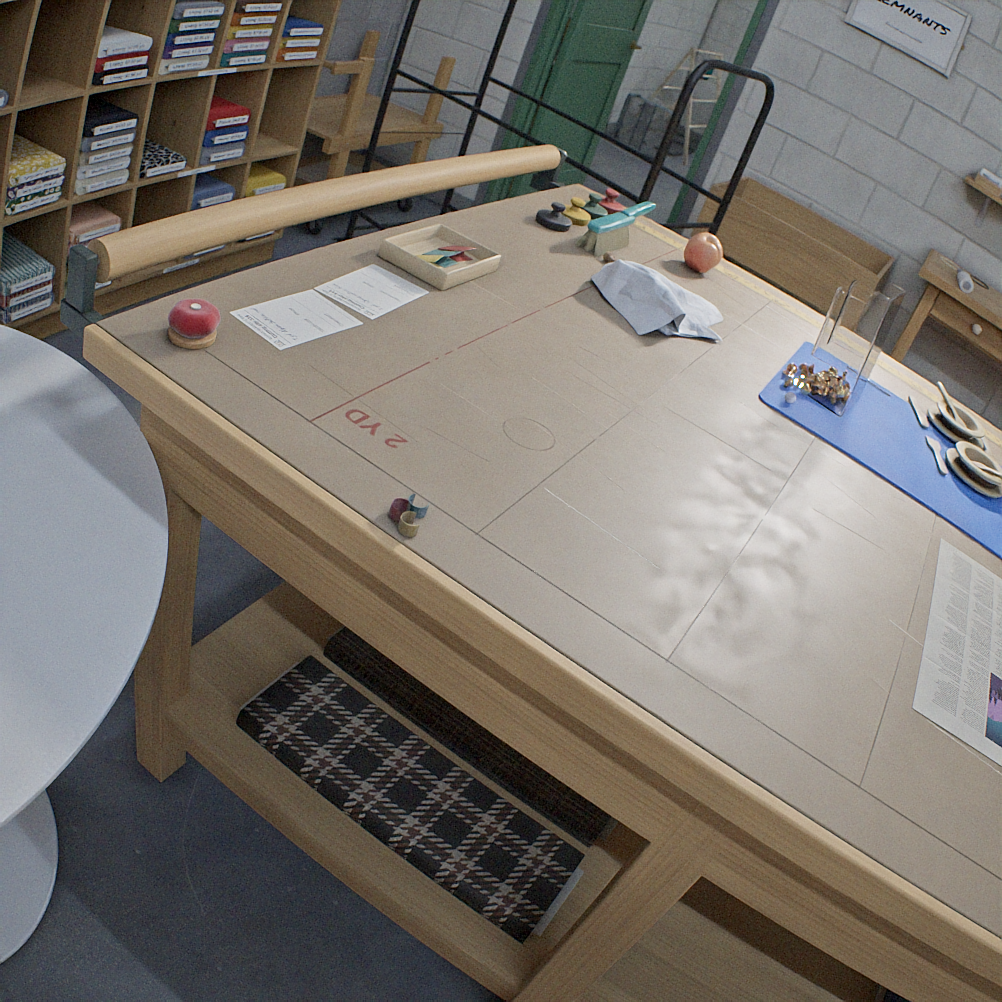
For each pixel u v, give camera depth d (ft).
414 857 4.293
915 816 2.592
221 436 2.978
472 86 12.314
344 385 3.395
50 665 2.567
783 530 3.615
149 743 4.817
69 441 3.359
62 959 3.890
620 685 2.652
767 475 3.923
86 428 3.451
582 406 3.844
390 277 4.232
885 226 10.326
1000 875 2.484
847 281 9.418
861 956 2.776
